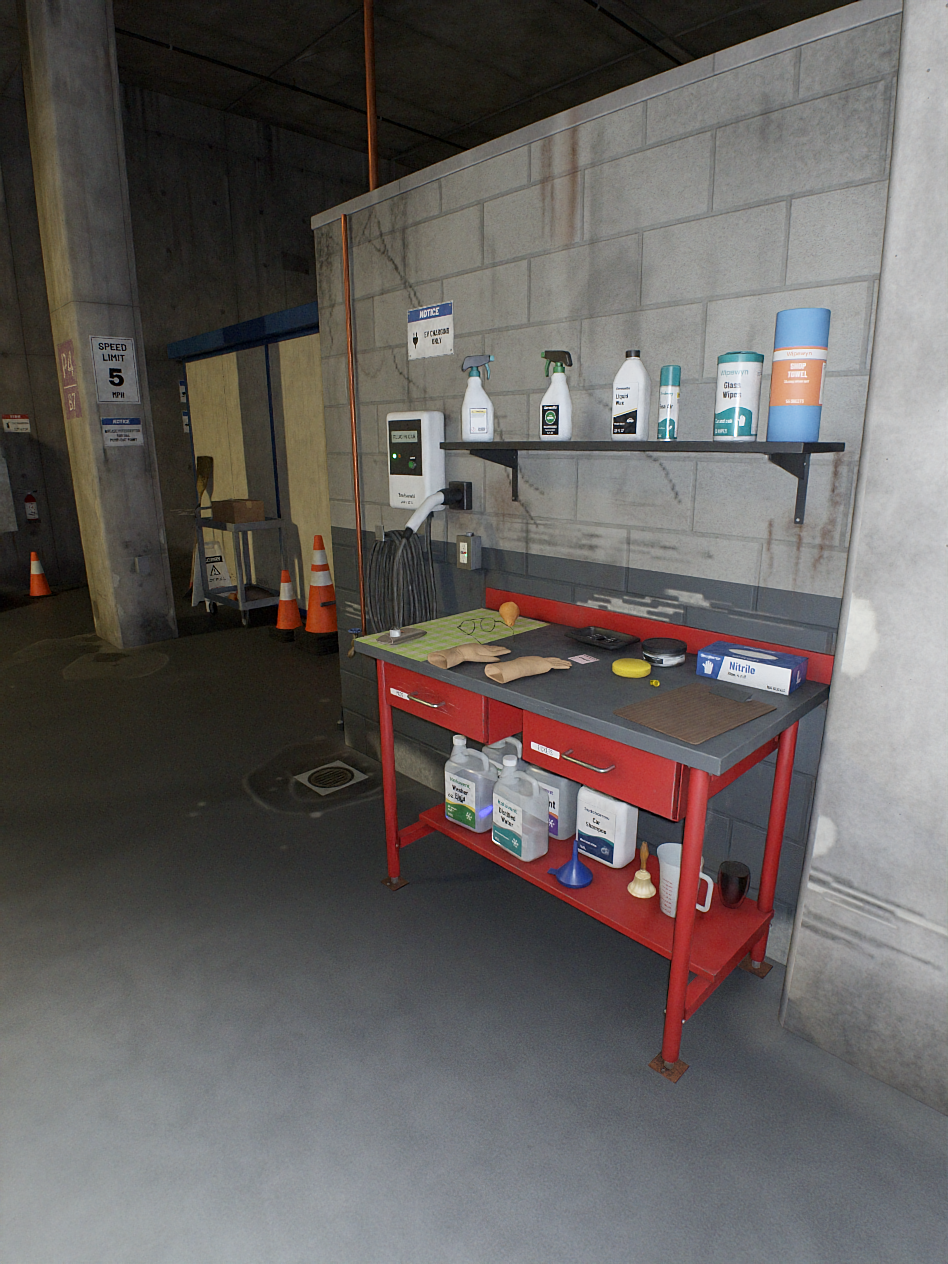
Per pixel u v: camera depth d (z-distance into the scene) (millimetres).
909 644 1393
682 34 6361
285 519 5962
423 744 3051
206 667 4764
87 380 4687
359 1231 1310
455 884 2408
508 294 2225
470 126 8410
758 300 1680
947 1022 1474
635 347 1946
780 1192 1366
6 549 7223
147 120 7297
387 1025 1814
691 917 1529
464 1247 1282
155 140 7397
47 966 2009
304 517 5736
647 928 1871
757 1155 1446
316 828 2766
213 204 7977
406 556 2647
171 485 8315
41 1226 1299
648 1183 1396
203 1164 1439
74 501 7600
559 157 1986
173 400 8132
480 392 2139
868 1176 1387
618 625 2165
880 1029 1588
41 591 7042
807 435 1524
